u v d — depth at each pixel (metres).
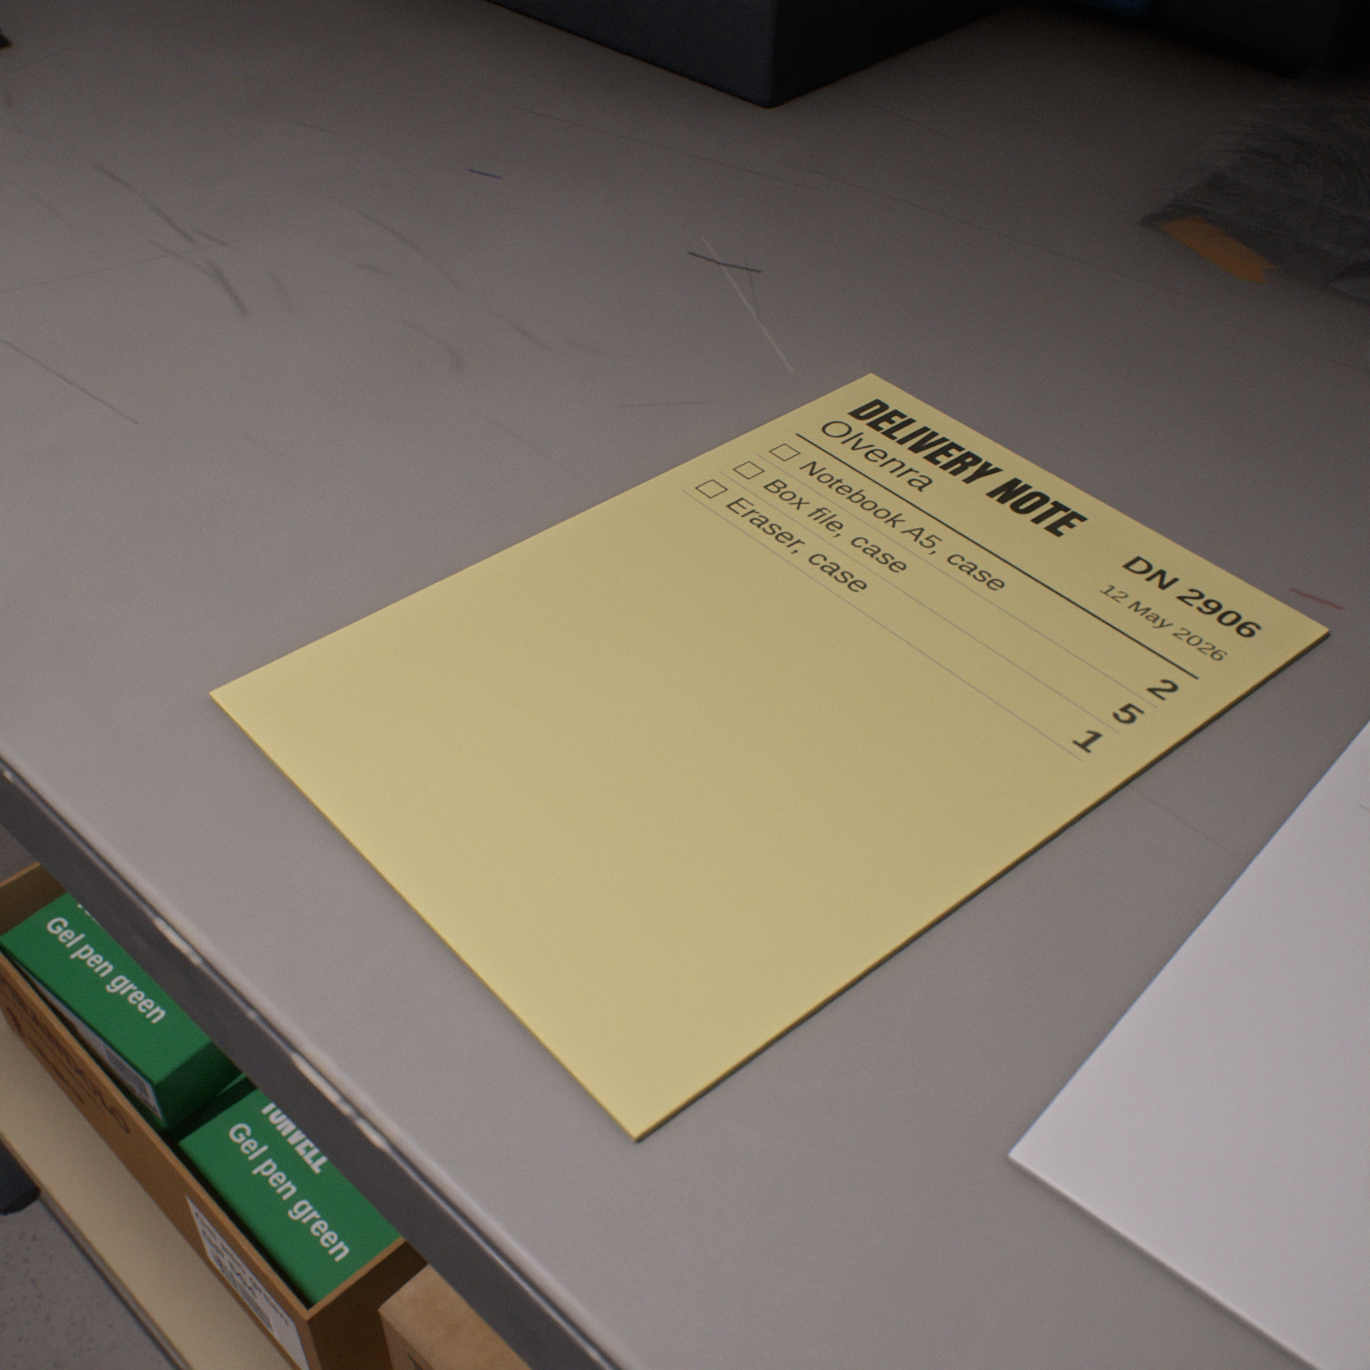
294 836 0.332
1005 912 0.318
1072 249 0.522
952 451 0.432
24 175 0.560
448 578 0.392
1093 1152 0.276
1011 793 0.339
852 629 0.378
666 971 0.304
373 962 0.308
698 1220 0.269
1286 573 0.398
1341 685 0.367
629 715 0.356
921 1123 0.283
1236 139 0.585
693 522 0.409
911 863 0.324
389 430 0.443
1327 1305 0.256
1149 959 0.309
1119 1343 0.253
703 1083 0.286
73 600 0.389
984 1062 0.292
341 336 0.480
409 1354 0.709
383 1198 0.295
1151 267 0.513
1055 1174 0.273
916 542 0.403
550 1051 0.292
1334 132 0.589
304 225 0.533
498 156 0.573
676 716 0.356
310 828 0.334
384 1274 0.818
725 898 0.317
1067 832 0.334
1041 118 0.598
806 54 0.602
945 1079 0.289
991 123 0.595
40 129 0.588
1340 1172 0.273
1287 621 0.380
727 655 0.371
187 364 0.468
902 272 0.510
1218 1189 0.271
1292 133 0.589
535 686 0.363
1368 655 0.375
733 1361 0.251
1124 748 0.349
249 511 0.415
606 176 0.561
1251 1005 0.299
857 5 0.609
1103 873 0.325
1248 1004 0.299
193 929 0.314
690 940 0.310
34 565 0.399
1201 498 0.421
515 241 0.525
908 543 0.402
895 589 0.389
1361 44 0.611
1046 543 0.402
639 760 0.346
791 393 0.458
